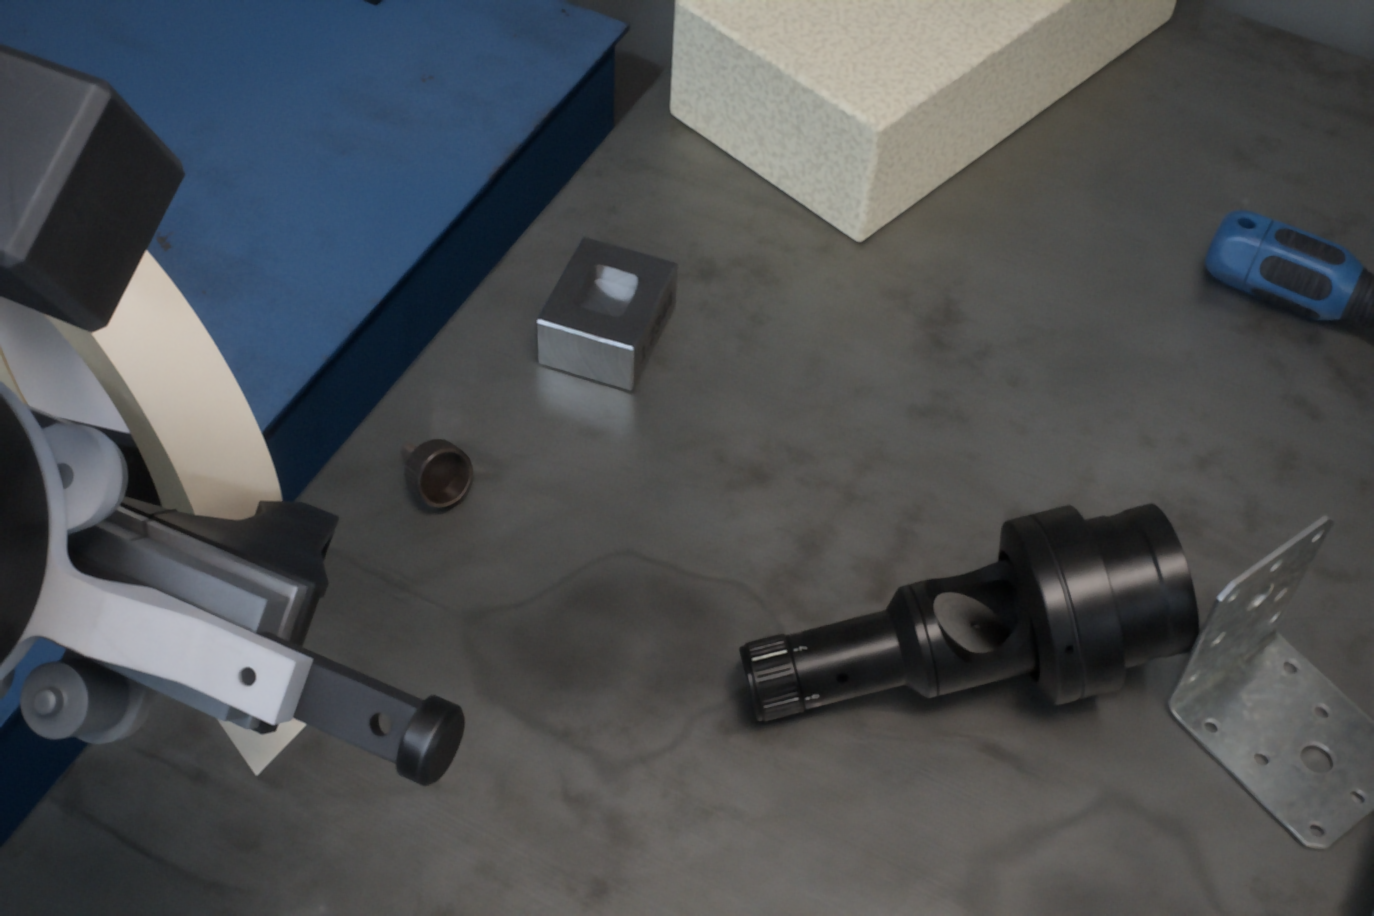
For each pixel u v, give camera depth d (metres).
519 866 0.561
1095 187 0.769
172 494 0.344
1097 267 0.738
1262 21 0.867
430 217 0.807
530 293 0.718
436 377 0.689
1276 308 0.727
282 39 0.884
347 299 0.774
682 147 0.777
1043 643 0.564
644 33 1.076
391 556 0.635
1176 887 0.563
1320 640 0.625
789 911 0.555
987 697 0.606
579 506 0.652
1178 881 0.565
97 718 0.276
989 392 0.693
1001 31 0.732
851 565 0.639
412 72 0.871
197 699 0.272
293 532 0.323
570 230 0.742
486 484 0.657
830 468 0.667
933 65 0.717
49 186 0.202
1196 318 0.722
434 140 0.840
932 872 0.564
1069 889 0.562
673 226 0.745
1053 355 0.706
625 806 0.576
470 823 0.570
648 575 0.633
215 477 0.340
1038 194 0.765
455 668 0.606
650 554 0.639
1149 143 0.789
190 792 0.573
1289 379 0.703
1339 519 0.659
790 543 0.644
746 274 0.729
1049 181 0.771
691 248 0.737
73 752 0.698
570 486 0.657
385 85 0.864
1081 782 0.586
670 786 0.581
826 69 0.713
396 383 0.686
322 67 0.872
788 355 0.702
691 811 0.575
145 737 0.585
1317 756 0.595
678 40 0.754
